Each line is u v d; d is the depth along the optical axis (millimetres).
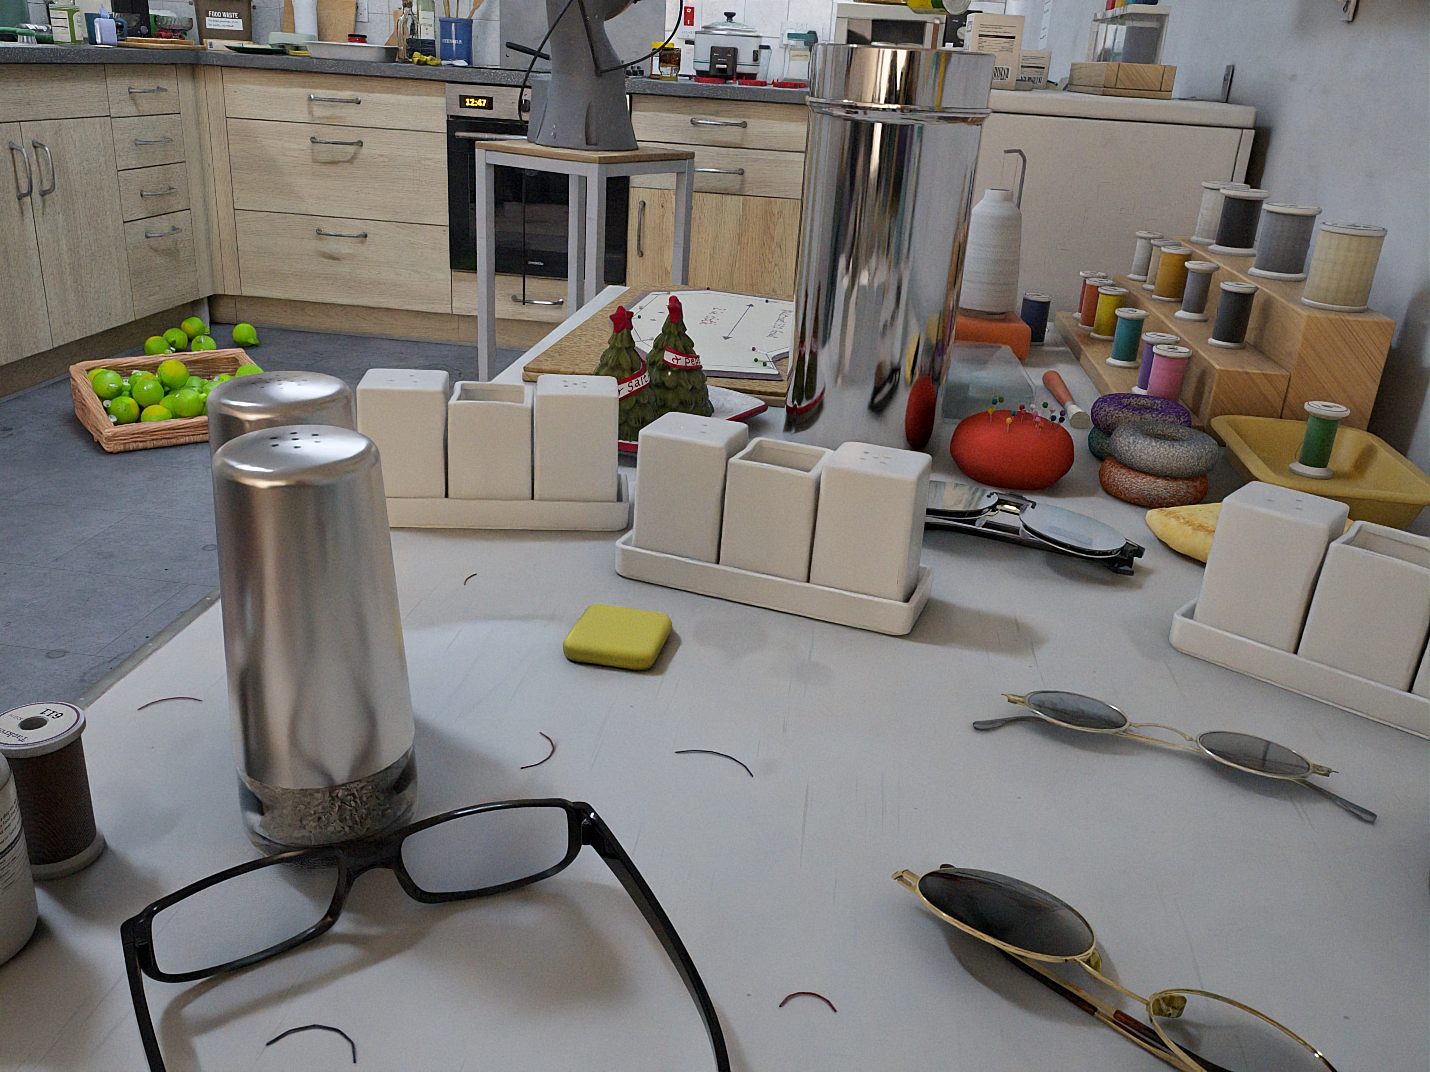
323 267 4075
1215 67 1430
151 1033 272
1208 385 855
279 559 326
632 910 359
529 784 417
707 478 556
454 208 3919
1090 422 900
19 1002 312
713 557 569
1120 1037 323
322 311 4202
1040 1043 319
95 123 3429
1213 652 533
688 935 350
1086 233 1255
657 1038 313
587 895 364
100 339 3659
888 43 2172
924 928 359
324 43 3814
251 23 4229
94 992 316
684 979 302
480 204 2835
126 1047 300
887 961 345
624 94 2778
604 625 515
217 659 486
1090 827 412
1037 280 1279
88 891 353
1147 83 1263
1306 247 950
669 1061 306
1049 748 459
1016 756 453
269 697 341
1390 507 697
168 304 3889
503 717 457
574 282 3179
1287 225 941
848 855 390
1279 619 515
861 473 527
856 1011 326
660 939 318
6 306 3147
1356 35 1014
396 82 3818
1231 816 424
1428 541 502
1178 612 545
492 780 418
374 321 4190
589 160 2619
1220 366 840
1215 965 351
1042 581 611
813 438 779
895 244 718
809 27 4114
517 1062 303
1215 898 380
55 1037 302
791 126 3706
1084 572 625
